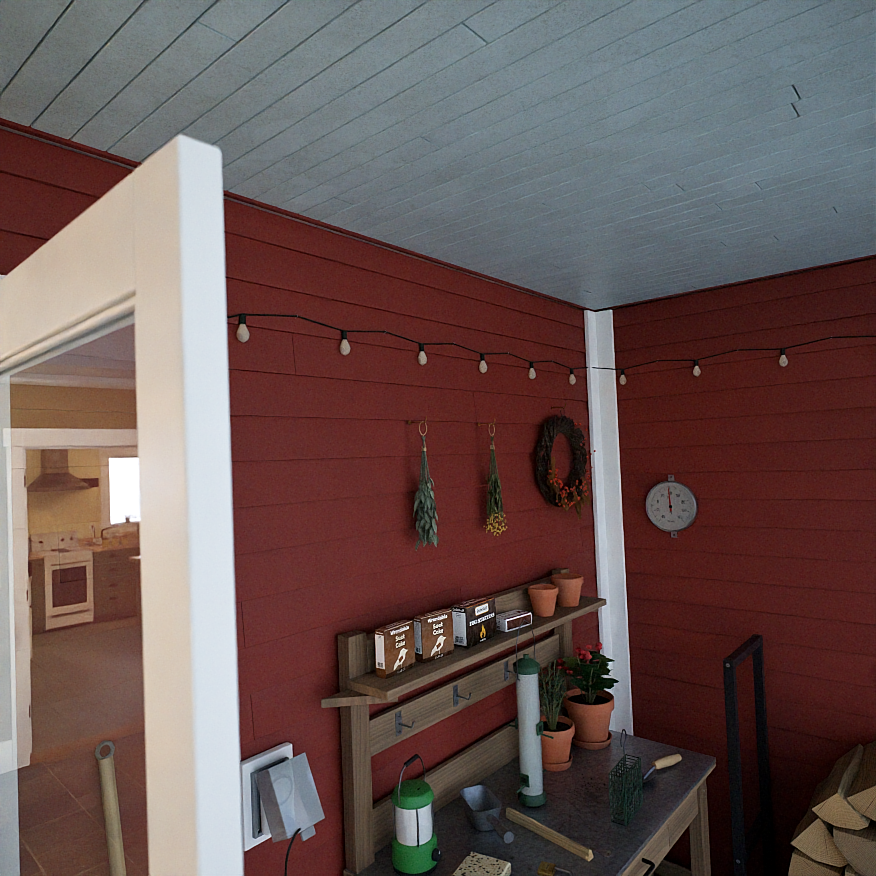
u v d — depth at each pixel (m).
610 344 2.669
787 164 1.385
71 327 0.477
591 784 1.892
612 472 2.664
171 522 0.355
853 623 2.133
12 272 0.567
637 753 2.075
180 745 0.349
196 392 0.350
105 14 0.848
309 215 1.563
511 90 1.063
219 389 0.360
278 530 1.479
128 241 0.395
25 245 1.117
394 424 1.794
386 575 1.740
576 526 2.533
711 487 2.426
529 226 1.698
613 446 2.661
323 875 1.522
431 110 1.115
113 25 0.869
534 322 2.387
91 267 0.438
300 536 1.522
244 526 1.414
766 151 1.320
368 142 1.217
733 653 2.057
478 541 2.049
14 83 0.988
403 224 1.648
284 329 1.516
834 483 2.164
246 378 1.440
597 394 2.691
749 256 2.044
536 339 2.379
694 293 2.514
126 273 0.397
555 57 0.979
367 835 1.554
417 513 1.796
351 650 1.547
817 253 2.040
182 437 0.346
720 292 2.405
